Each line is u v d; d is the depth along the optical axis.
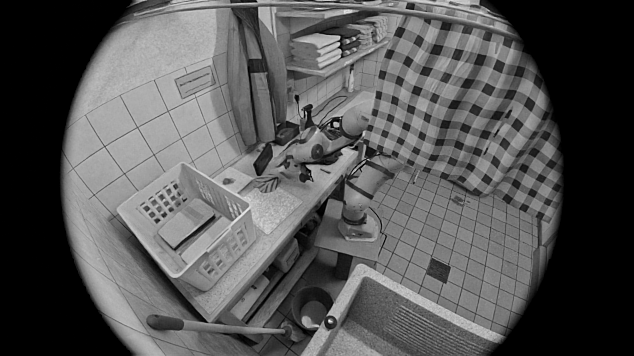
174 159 1.045
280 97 1.340
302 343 1.381
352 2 1.382
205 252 0.705
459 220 2.023
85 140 0.685
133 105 0.796
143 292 0.510
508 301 1.444
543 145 0.328
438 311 0.772
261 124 1.253
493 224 1.963
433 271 1.688
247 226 0.865
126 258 0.640
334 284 1.653
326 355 0.920
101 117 0.710
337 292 1.610
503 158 0.370
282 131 1.572
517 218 1.987
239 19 0.950
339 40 1.392
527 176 0.377
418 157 0.484
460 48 0.311
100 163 0.764
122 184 0.870
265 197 1.159
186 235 0.943
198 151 1.146
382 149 0.538
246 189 1.211
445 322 0.750
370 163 0.885
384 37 1.953
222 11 0.933
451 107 0.371
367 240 1.162
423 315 0.795
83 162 0.703
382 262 1.775
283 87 1.298
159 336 0.356
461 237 1.892
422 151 0.466
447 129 0.403
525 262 1.650
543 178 0.353
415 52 0.370
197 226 0.979
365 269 0.912
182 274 0.637
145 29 0.711
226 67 1.084
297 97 1.563
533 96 0.287
